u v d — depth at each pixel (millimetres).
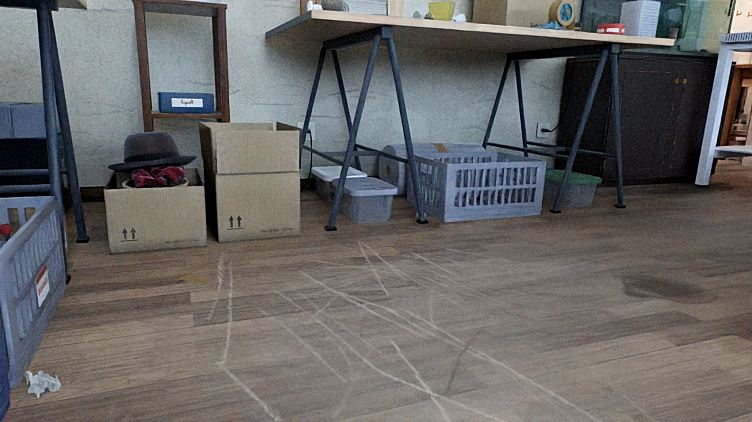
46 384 853
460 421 809
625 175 2888
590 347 1060
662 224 2107
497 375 944
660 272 1528
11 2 1292
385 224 1984
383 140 2722
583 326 1155
